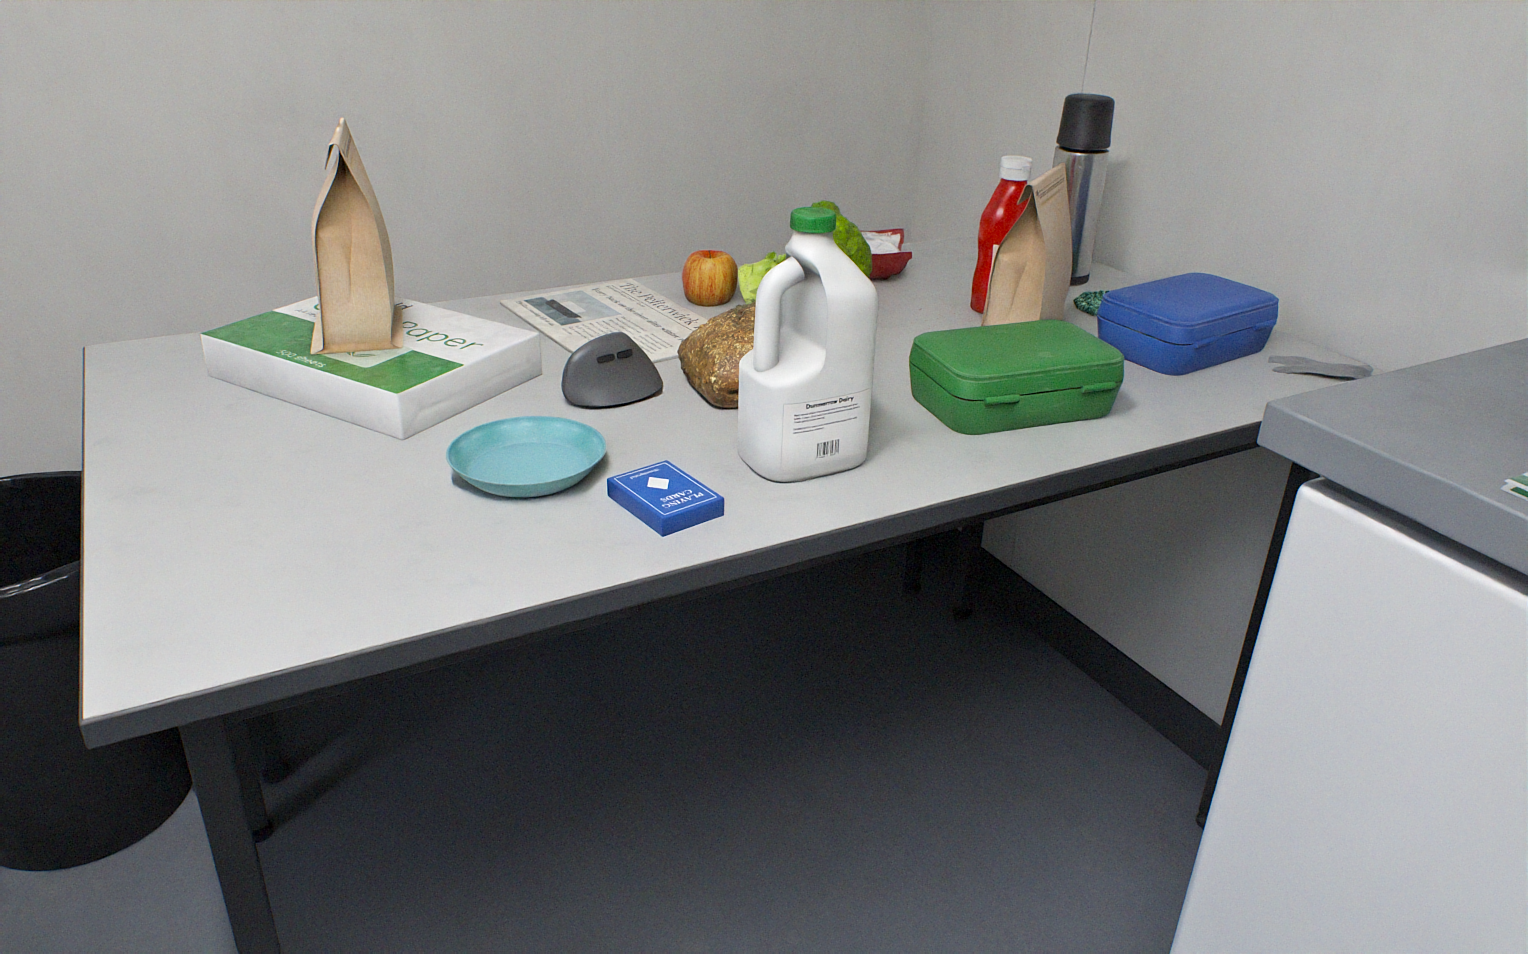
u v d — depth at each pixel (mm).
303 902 1507
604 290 1535
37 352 1586
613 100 1838
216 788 845
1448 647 775
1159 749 1840
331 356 1165
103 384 1206
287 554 912
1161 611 1830
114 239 1574
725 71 1911
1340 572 839
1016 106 1905
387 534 945
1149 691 1879
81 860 1545
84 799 1505
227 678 767
